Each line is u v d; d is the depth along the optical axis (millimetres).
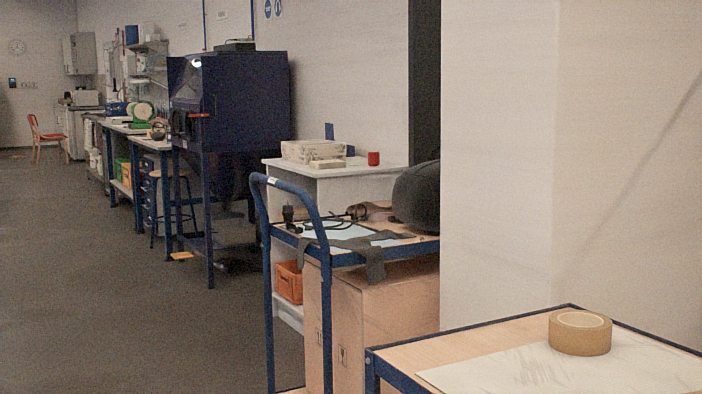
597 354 1234
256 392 3004
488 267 1828
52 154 12889
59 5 13919
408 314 2144
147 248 5596
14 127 13850
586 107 1607
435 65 3384
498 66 1719
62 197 8111
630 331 1361
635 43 1652
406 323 2145
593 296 1707
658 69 1702
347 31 3901
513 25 1657
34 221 6746
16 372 3247
